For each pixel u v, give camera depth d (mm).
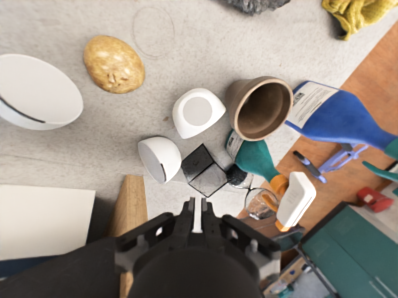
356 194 2904
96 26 279
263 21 342
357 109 335
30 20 259
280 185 317
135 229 159
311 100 392
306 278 3463
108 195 452
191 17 307
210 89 381
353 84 1682
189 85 364
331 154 2166
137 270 120
